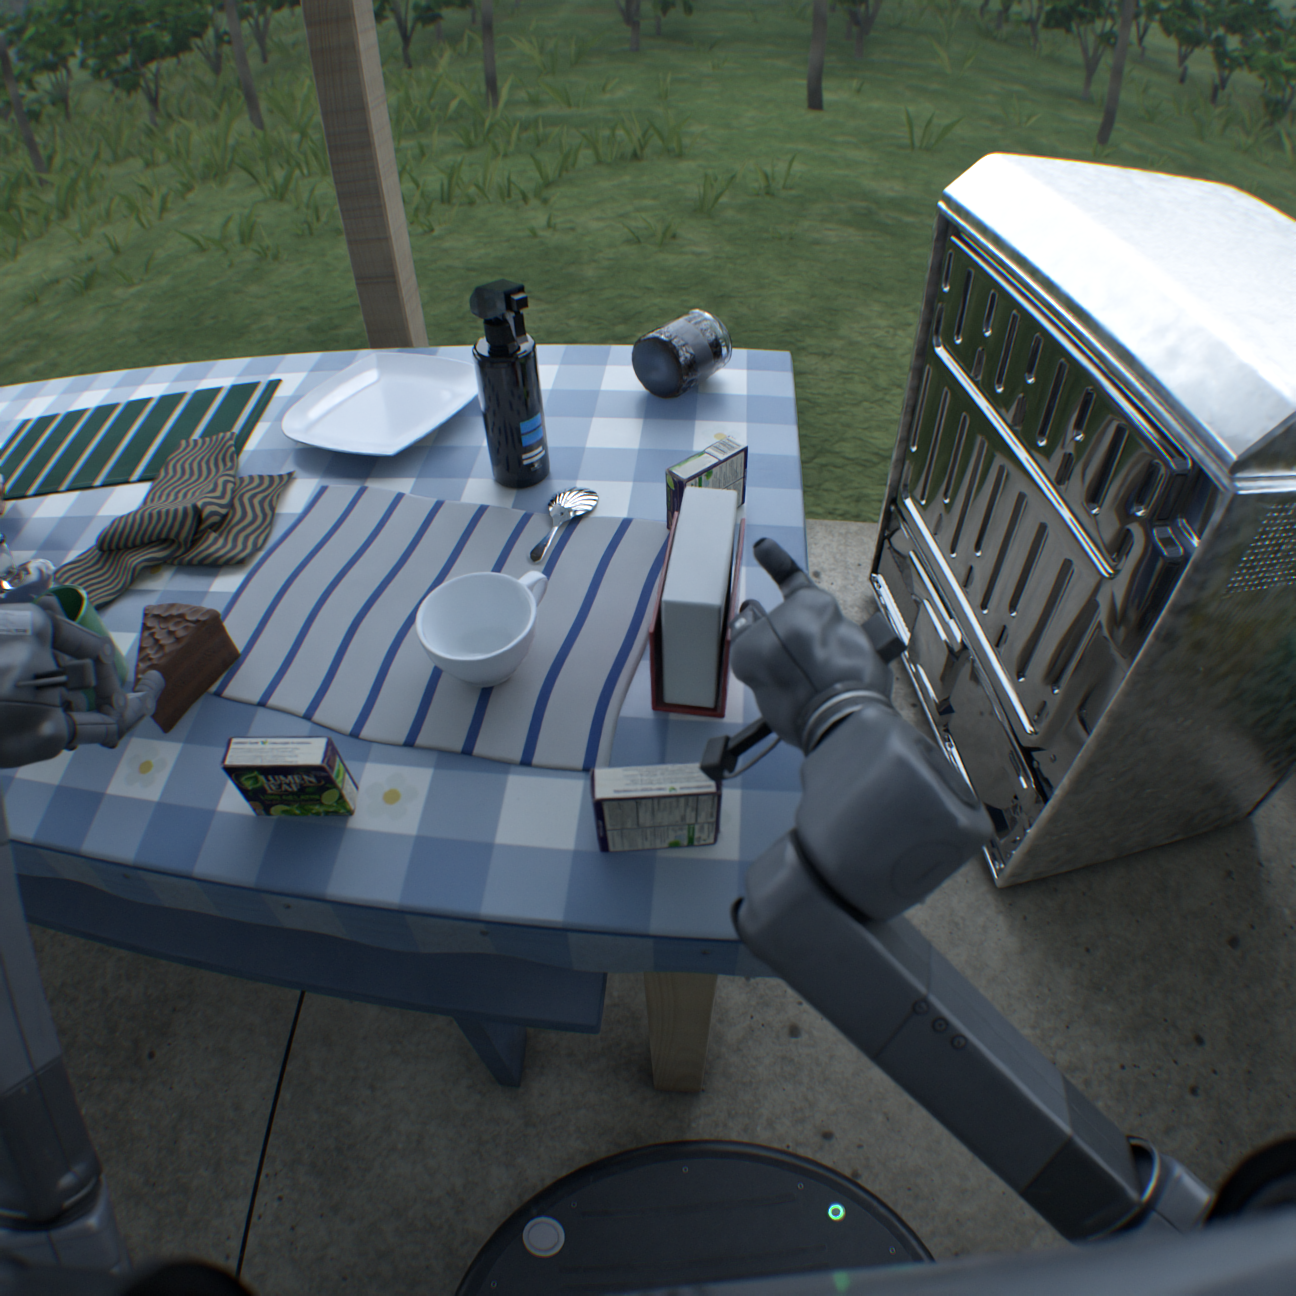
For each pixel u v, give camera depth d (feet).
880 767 1.300
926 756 1.306
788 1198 2.736
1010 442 3.712
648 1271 2.565
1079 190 3.284
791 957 1.360
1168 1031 3.819
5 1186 1.029
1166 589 2.785
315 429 3.165
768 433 3.113
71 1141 1.161
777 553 1.833
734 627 1.856
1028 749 3.994
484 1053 3.391
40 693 1.512
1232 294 2.599
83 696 1.862
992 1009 1.449
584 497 2.807
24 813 2.021
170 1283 0.486
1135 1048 3.780
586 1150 3.603
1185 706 3.209
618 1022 4.041
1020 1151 1.284
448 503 2.857
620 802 1.823
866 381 8.135
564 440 3.097
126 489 3.023
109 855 1.951
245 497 2.879
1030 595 3.736
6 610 1.493
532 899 1.910
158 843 1.981
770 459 3.003
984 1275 0.363
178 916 2.883
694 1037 3.003
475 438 3.123
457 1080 3.823
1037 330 3.278
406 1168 3.511
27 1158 1.043
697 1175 2.811
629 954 1.931
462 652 2.364
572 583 2.588
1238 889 4.337
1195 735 3.440
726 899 1.906
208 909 2.052
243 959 2.784
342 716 2.257
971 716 4.582
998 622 4.091
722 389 3.322
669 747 2.190
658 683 2.254
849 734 1.435
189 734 2.219
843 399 7.900
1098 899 4.381
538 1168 3.540
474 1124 3.676
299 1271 3.118
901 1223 2.658
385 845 2.000
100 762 2.147
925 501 4.777
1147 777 3.659
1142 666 2.911
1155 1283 0.279
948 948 4.251
